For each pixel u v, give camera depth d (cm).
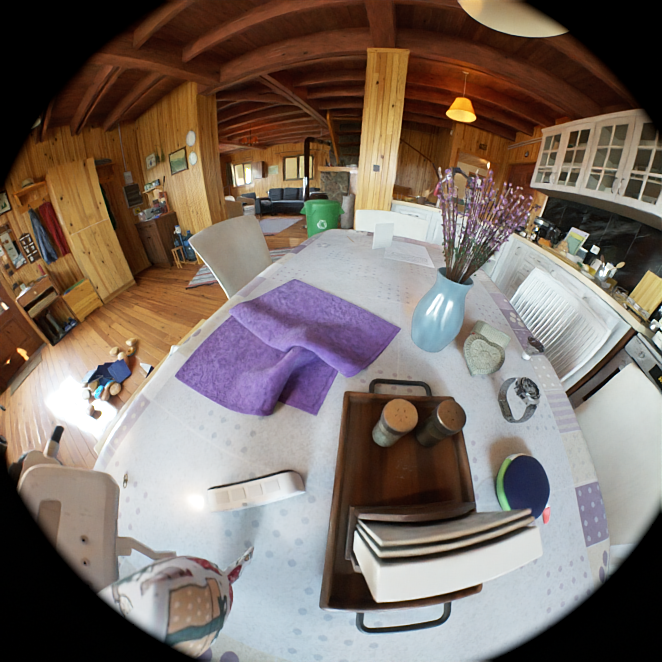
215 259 69.2
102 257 133.0
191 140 139.0
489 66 51.6
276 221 465.0
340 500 15.6
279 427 22.4
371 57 73.0
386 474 18.0
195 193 190.4
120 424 15.7
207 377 26.2
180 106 105.0
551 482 13.5
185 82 82.8
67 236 82.1
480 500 14.6
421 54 63.8
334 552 10.5
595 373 57.5
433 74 103.9
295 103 181.4
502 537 5.3
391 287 52.7
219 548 9.7
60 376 64.0
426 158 360.8
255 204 499.6
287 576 8.9
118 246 152.8
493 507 13.5
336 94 171.8
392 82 87.3
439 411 17.4
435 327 29.3
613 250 63.9
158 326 133.6
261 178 581.2
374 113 110.7
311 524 13.8
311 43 67.1
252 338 33.9
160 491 12.2
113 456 12.2
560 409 22.1
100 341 106.8
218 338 32.9
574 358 35.1
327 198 367.1
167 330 131.1
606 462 15.3
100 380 78.4
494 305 50.6
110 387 74.7
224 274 74.0
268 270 54.7
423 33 46.9
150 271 228.8
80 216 85.6
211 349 30.7
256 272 96.7
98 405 65.5
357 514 12.2
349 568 9.9
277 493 11.9
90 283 127.3
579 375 69.0
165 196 187.6
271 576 8.6
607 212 62.1
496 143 198.0
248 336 34.2
